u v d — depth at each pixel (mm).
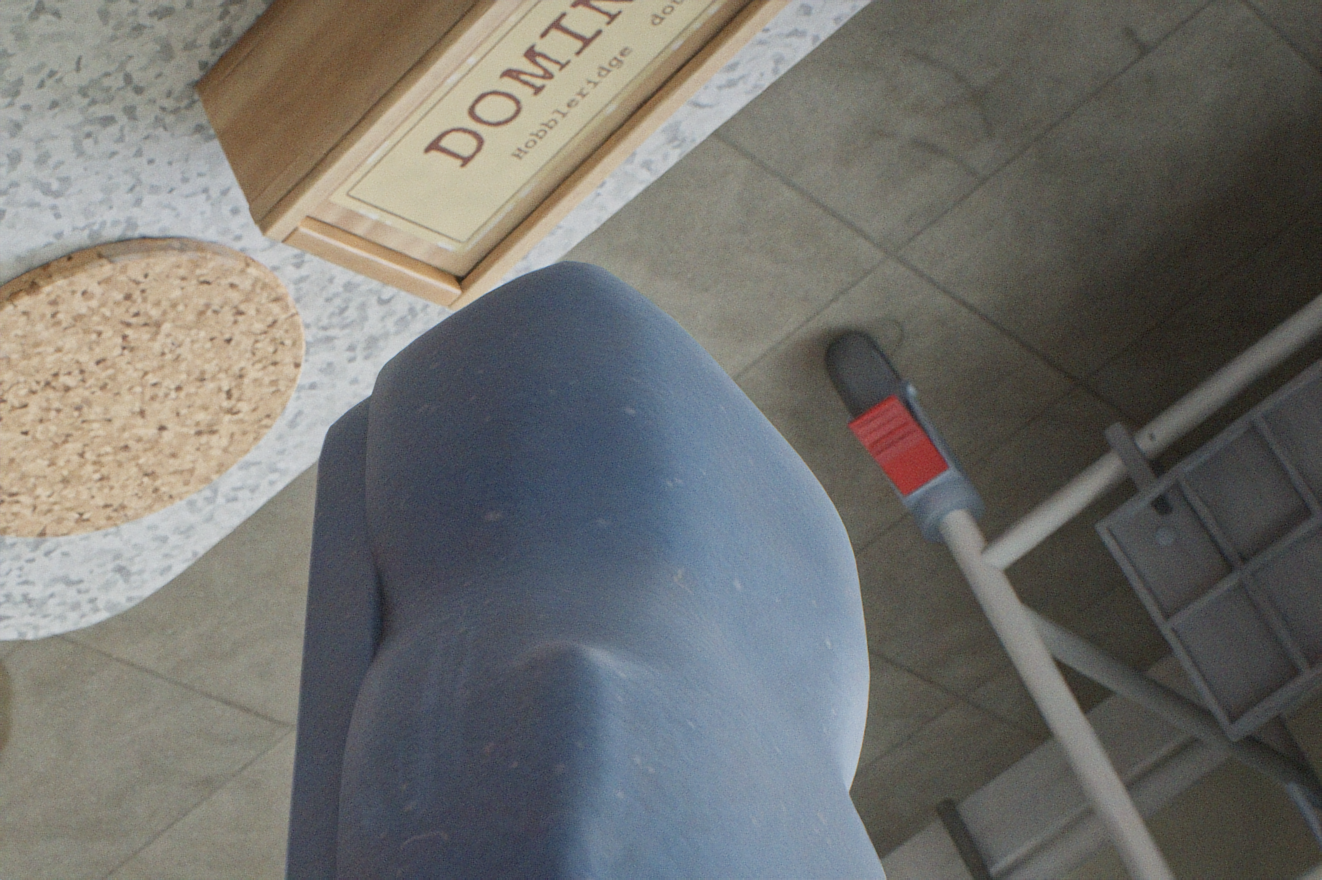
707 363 151
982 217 2266
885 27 2088
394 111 782
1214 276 2406
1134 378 2472
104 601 970
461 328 150
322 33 798
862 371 2260
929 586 2599
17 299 853
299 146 797
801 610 145
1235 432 2164
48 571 951
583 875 120
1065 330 2397
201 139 839
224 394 907
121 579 965
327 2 799
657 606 136
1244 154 2307
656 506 141
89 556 952
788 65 889
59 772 2413
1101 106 2216
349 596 142
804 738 139
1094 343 2421
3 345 864
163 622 2317
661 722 127
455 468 143
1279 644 2143
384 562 142
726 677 134
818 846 131
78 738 2389
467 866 122
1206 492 2179
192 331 883
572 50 792
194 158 843
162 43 810
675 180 2135
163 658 2348
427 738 128
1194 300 2421
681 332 152
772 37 878
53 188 835
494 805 123
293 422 936
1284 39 2224
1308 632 2134
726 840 125
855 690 147
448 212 821
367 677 137
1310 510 2142
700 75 807
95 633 2301
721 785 127
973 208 2256
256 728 2451
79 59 805
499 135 806
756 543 145
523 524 139
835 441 2410
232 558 2287
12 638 969
